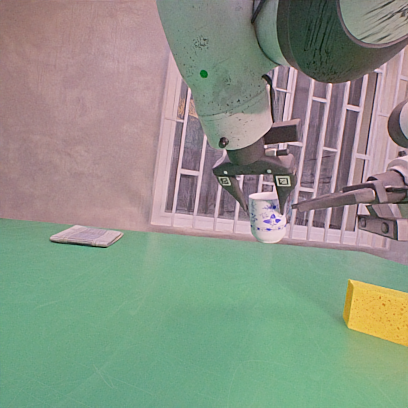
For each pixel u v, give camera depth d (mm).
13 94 954
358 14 112
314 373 265
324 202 318
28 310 314
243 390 229
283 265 718
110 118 1025
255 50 202
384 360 306
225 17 173
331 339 340
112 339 278
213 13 170
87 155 1015
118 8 1010
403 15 111
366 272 767
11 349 242
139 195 1062
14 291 358
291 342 320
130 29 1023
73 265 494
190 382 230
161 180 1183
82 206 1021
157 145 1066
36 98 969
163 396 211
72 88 992
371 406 229
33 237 664
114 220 1048
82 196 1019
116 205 1046
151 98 1052
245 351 288
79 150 1008
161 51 1050
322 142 1180
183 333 308
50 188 995
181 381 230
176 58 209
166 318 338
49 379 213
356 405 228
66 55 982
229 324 344
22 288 370
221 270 591
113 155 1034
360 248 1291
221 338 308
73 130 1000
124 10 1015
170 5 174
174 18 178
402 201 326
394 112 389
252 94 214
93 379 219
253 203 370
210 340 301
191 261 634
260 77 218
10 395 193
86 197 1022
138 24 1028
